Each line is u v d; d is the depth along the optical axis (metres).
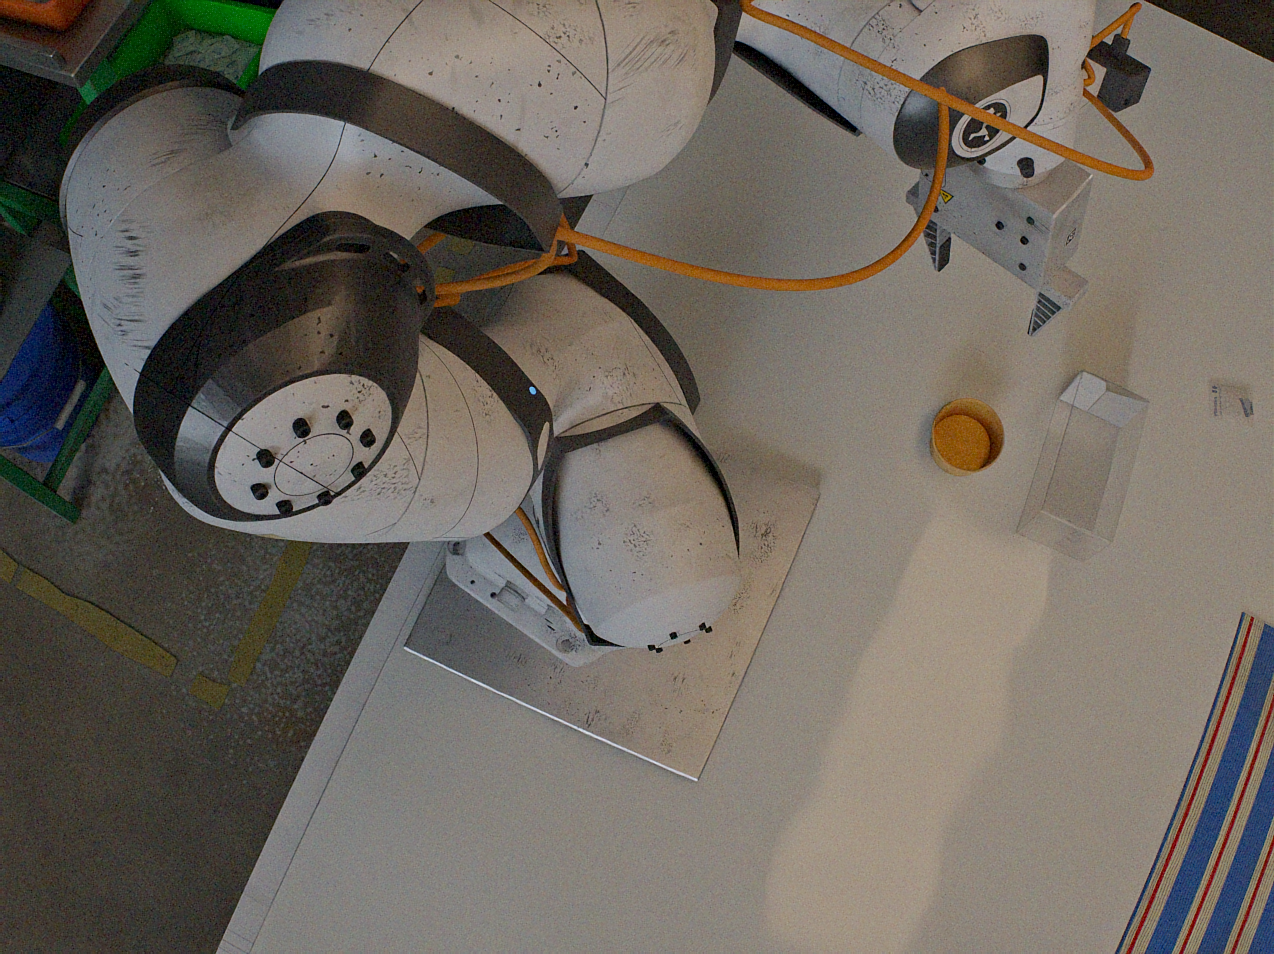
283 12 0.369
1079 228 0.729
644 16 0.405
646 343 0.685
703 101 0.444
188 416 0.346
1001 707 0.991
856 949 0.925
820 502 1.055
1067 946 0.917
